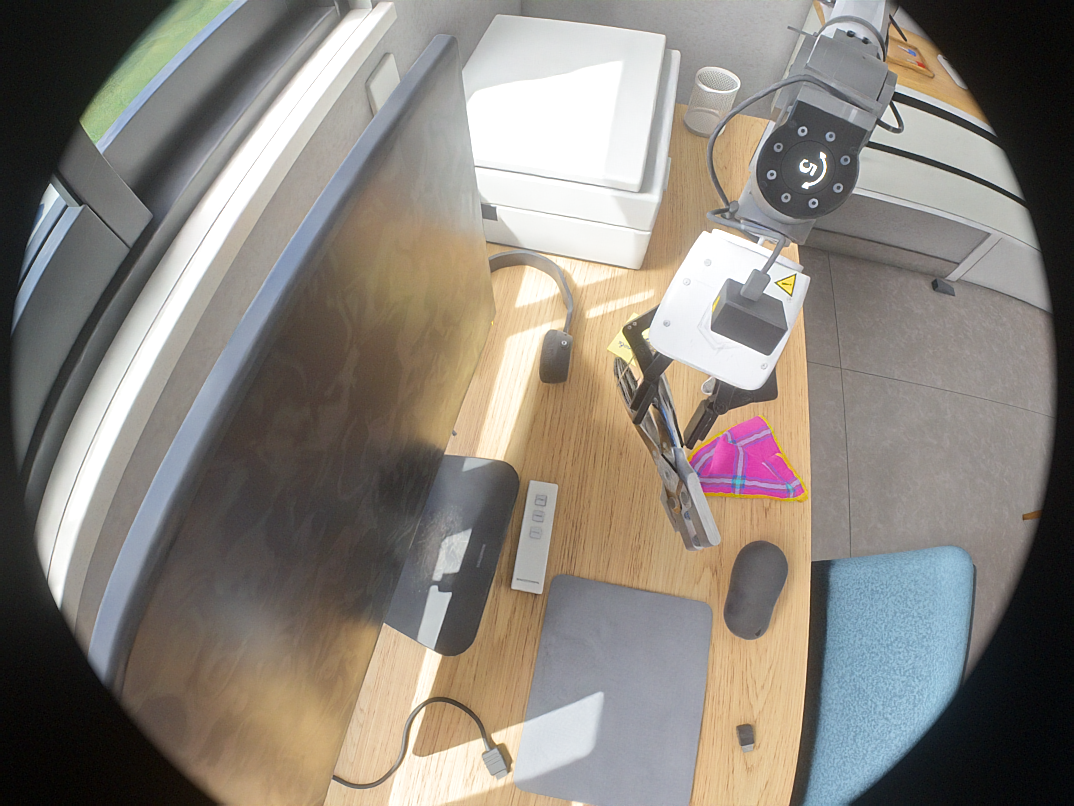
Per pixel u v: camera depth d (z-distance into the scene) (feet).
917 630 1.335
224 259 1.165
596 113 1.994
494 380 2.064
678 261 2.332
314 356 0.700
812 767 1.536
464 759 1.462
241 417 0.569
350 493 0.936
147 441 1.084
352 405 0.858
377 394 0.951
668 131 2.052
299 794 0.952
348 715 1.204
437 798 1.406
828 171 0.802
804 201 0.832
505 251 2.371
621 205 1.941
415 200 0.899
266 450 0.635
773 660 1.575
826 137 0.783
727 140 2.734
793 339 2.136
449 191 1.053
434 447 1.438
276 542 0.707
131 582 0.447
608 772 1.429
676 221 2.446
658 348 1.193
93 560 0.936
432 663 1.596
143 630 0.455
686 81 4.080
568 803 1.398
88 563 0.858
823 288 5.230
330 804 1.383
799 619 1.631
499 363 2.099
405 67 2.049
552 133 1.936
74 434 0.919
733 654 1.590
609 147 1.895
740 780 1.407
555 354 1.859
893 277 5.308
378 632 1.323
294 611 0.805
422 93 0.808
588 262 2.335
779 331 0.889
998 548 3.909
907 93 2.708
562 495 1.846
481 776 1.438
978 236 4.611
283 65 1.403
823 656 1.756
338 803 1.386
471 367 1.637
